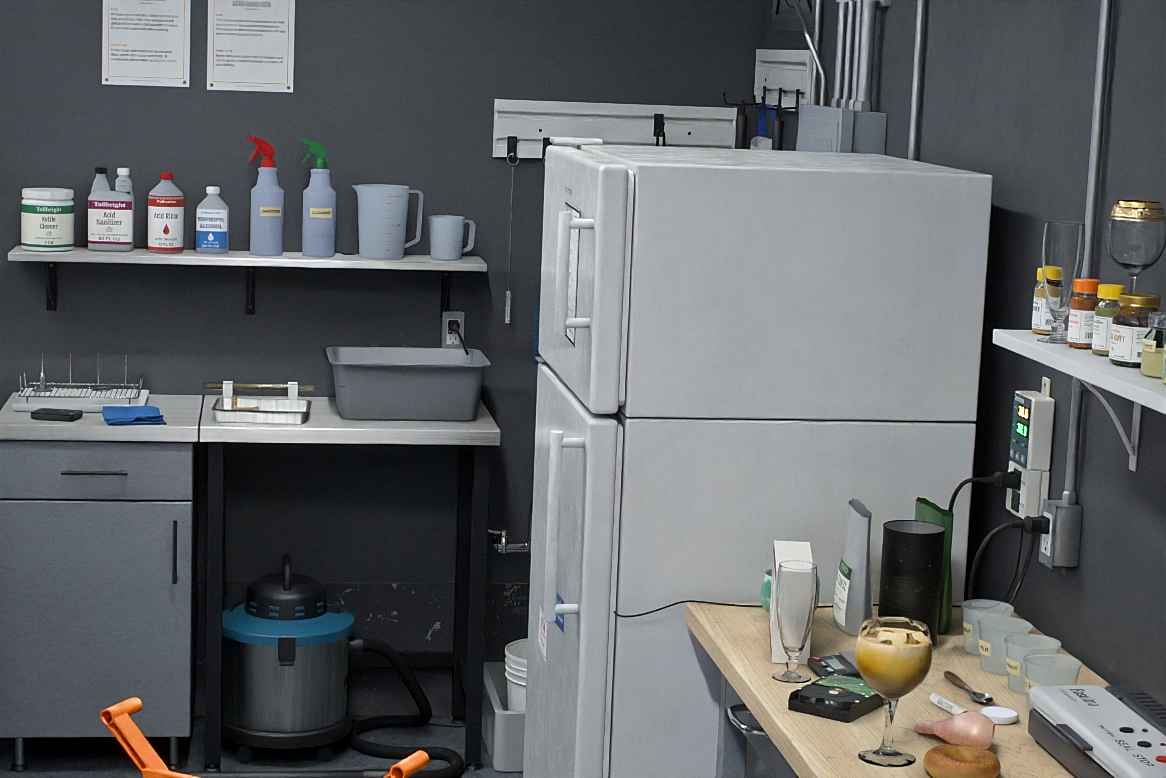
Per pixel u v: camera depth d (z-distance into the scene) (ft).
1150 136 10.574
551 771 13.344
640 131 18.735
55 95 18.010
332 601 18.195
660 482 12.164
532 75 18.583
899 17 14.789
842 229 12.083
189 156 18.259
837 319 12.164
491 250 18.778
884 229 12.120
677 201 11.916
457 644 19.067
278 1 18.146
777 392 12.181
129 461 17.065
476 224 18.721
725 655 11.146
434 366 17.571
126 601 17.244
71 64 17.988
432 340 18.829
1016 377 12.408
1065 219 11.685
